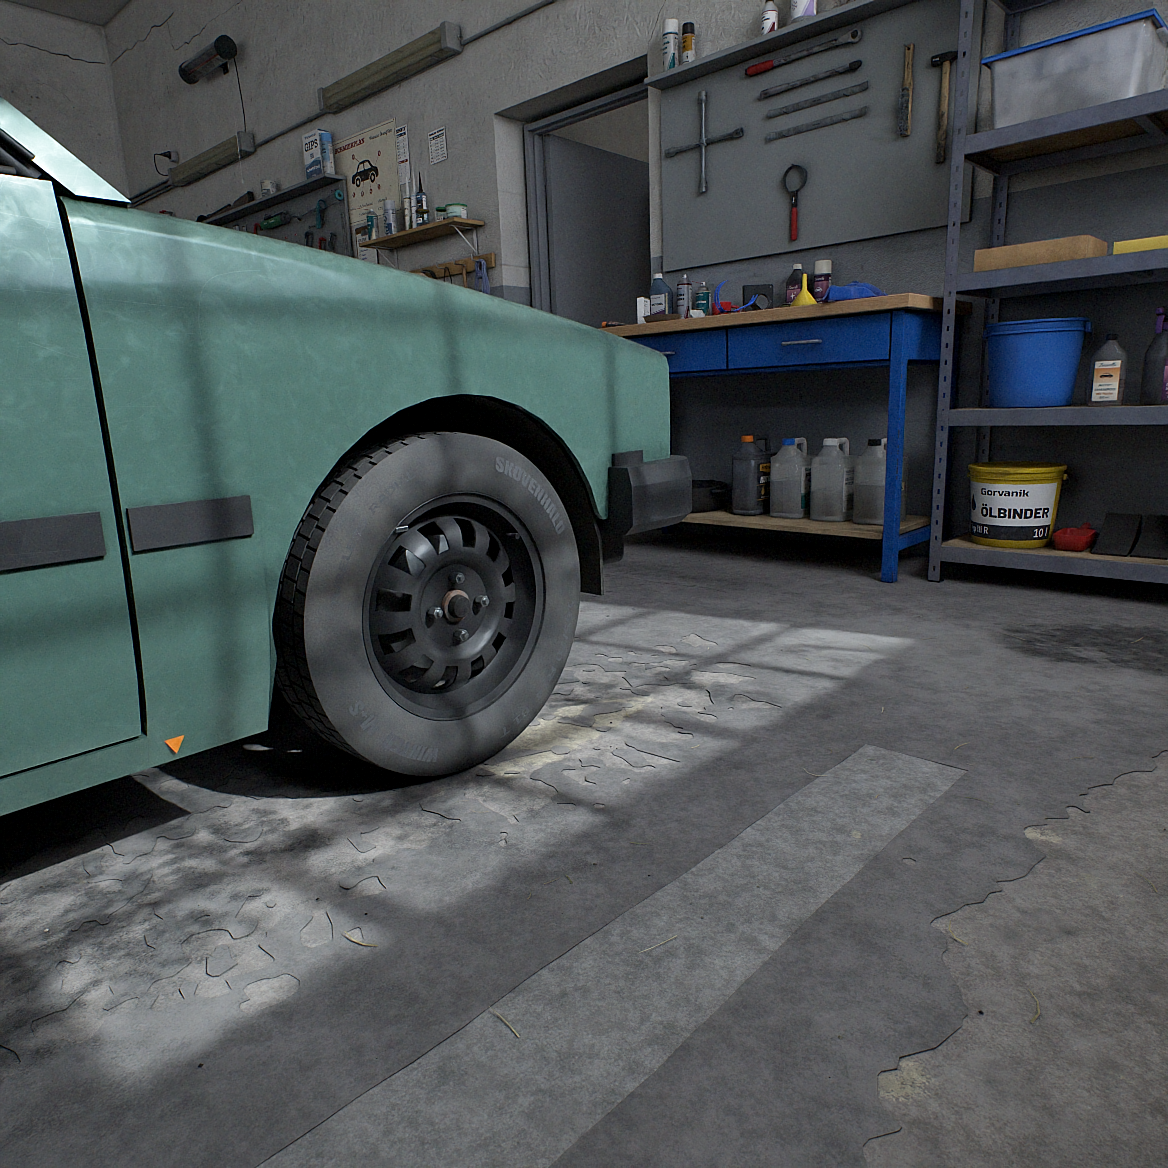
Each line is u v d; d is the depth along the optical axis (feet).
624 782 4.611
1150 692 5.634
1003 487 8.521
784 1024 2.808
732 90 10.890
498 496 4.709
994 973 3.022
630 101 12.942
